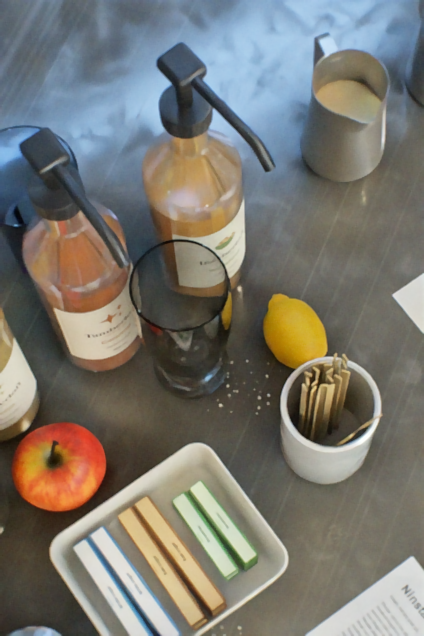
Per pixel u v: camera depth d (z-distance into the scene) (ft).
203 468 3.377
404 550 3.308
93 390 3.487
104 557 3.241
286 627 3.245
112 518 3.320
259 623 3.250
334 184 3.697
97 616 3.205
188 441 3.428
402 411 3.444
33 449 3.218
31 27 3.917
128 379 3.496
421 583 3.274
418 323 3.534
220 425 3.442
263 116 3.784
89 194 3.705
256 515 3.214
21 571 3.313
